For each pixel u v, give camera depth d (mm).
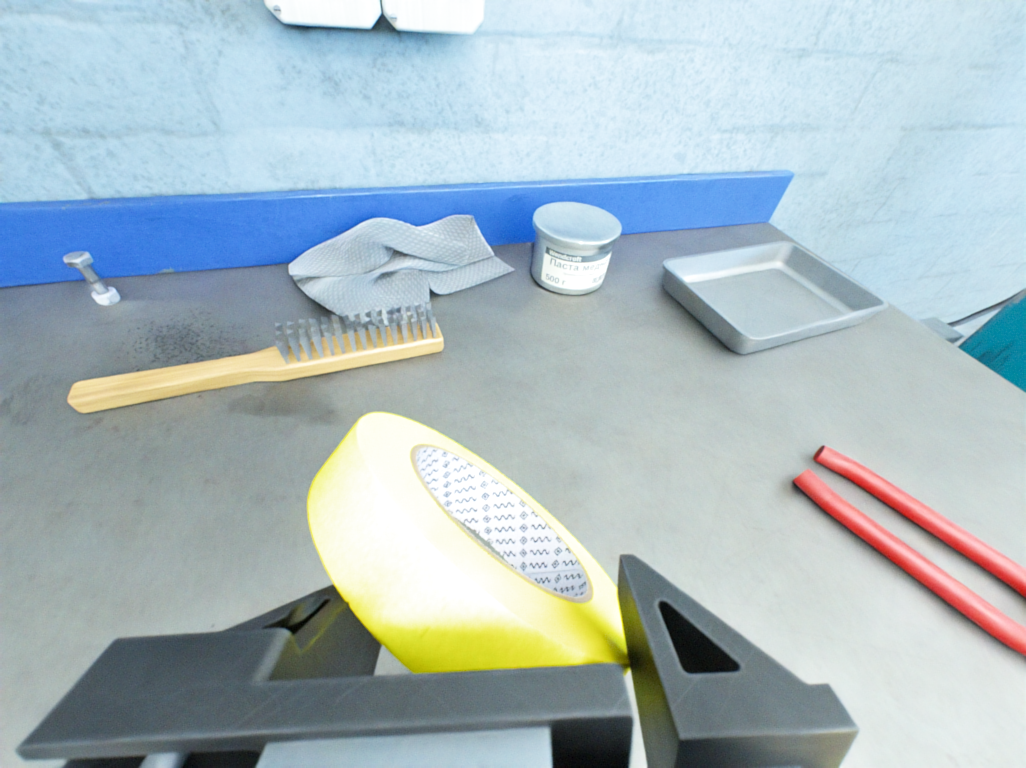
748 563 268
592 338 409
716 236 585
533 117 449
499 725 57
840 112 566
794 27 467
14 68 312
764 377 391
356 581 96
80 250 383
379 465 112
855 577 267
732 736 74
